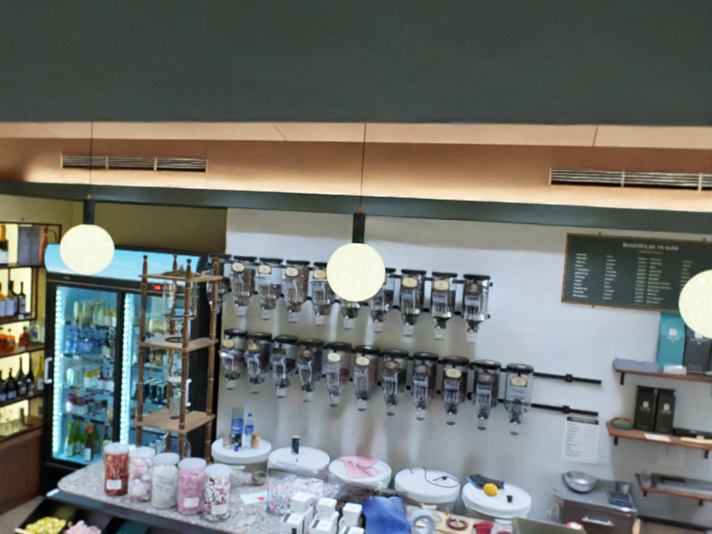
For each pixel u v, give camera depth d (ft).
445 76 1.516
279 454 13.688
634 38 1.147
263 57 1.450
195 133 14.543
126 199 14.914
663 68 1.321
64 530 9.379
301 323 14.223
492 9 1.054
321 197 13.321
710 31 1.080
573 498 11.625
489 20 1.108
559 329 12.441
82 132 15.567
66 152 16.164
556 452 12.568
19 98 2.157
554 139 12.084
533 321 12.595
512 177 12.625
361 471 12.995
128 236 17.736
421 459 13.474
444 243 13.097
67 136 16.026
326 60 1.442
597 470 12.332
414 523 9.215
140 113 2.324
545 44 1.220
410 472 13.132
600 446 12.293
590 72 1.393
